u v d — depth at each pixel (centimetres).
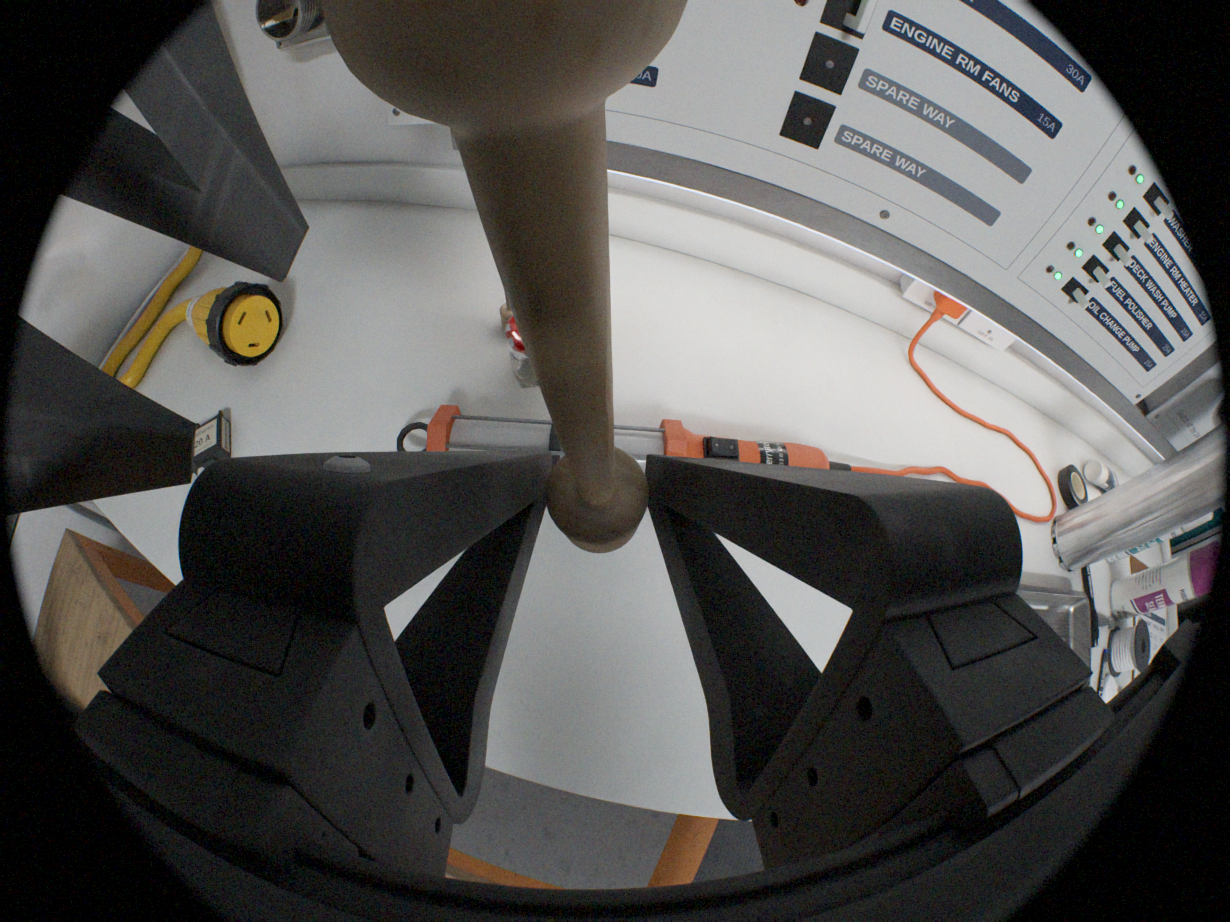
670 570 8.3
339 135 39.9
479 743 5.2
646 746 25.9
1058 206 16.0
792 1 13.7
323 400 34.8
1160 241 11.6
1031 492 38.6
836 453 37.5
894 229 24.6
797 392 40.0
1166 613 32.0
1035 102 11.6
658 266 45.7
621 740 26.0
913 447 39.0
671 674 28.3
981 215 20.2
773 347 42.2
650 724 26.6
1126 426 38.6
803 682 5.5
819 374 41.4
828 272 42.7
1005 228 19.9
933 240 23.8
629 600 30.4
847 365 42.5
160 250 37.5
